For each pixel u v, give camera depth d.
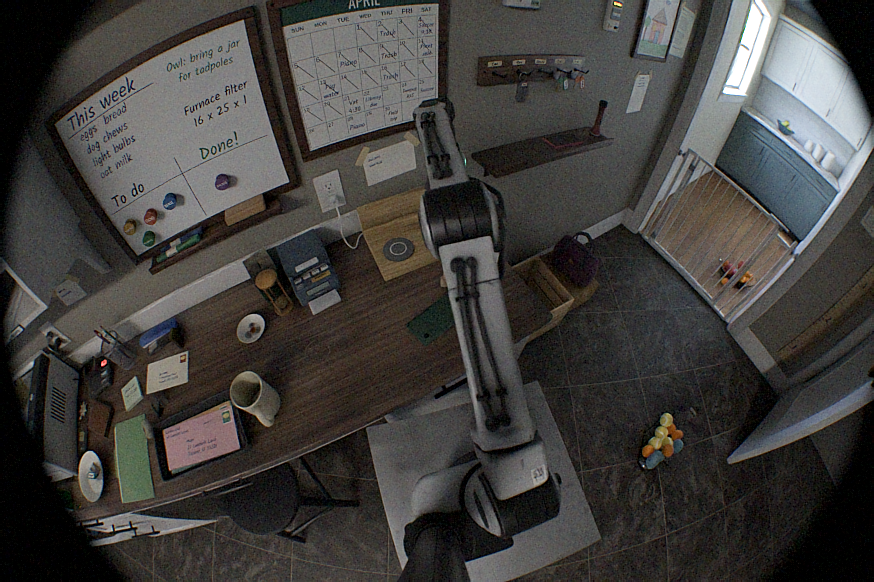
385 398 0.624
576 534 0.440
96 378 0.521
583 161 1.320
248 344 0.680
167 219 0.546
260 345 0.681
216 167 0.554
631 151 1.499
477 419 0.250
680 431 1.128
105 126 0.326
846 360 0.691
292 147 0.645
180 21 0.312
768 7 1.097
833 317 0.813
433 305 0.759
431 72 0.680
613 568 0.828
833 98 1.189
